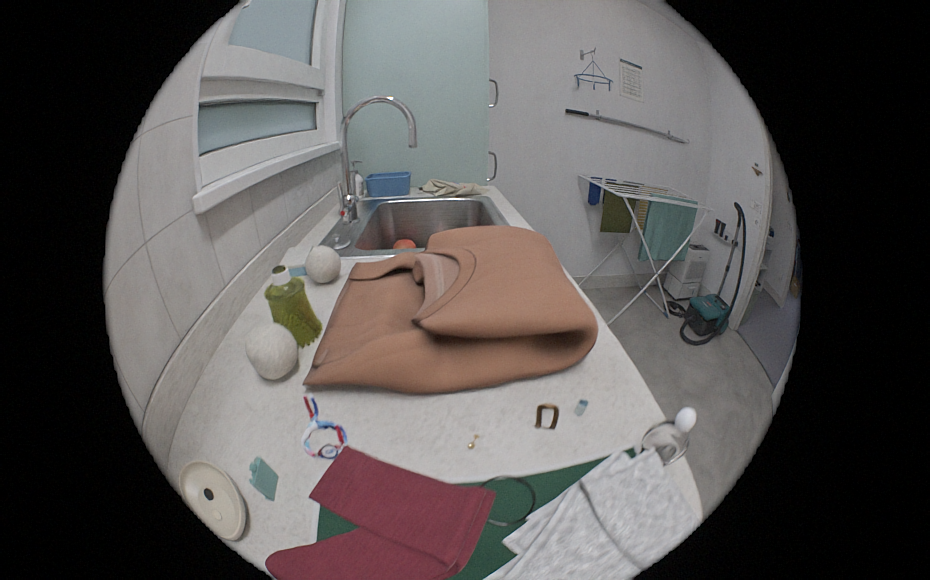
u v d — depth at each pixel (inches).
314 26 27.11
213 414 10.06
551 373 13.73
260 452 9.07
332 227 31.73
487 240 19.38
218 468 6.88
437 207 41.49
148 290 8.42
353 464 9.21
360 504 7.71
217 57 10.54
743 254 54.73
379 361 11.75
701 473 29.97
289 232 25.98
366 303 17.79
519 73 58.93
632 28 48.47
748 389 42.54
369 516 7.28
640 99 60.70
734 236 63.45
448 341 13.80
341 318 17.02
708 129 62.90
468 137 45.35
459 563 5.73
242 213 18.07
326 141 40.32
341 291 20.03
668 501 5.74
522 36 53.64
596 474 7.67
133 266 7.08
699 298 67.56
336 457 9.37
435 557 5.91
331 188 39.02
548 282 13.92
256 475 6.83
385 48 36.63
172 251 10.56
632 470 7.78
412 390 12.15
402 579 5.16
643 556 3.70
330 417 11.35
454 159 47.06
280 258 24.18
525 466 9.50
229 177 16.50
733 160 56.42
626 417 10.86
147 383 7.08
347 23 33.11
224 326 15.31
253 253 19.96
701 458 33.19
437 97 41.73
